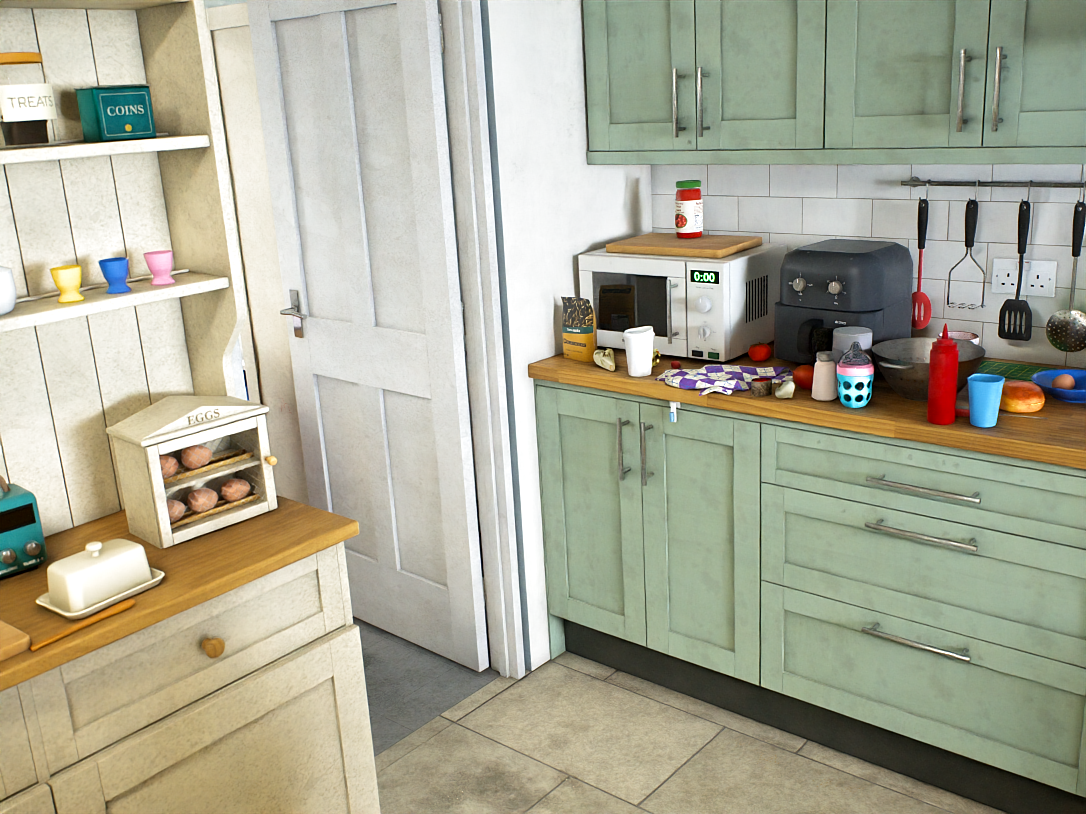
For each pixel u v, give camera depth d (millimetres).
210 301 2010
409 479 3147
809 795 2523
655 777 2620
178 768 1743
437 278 2826
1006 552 2204
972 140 2312
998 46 2232
